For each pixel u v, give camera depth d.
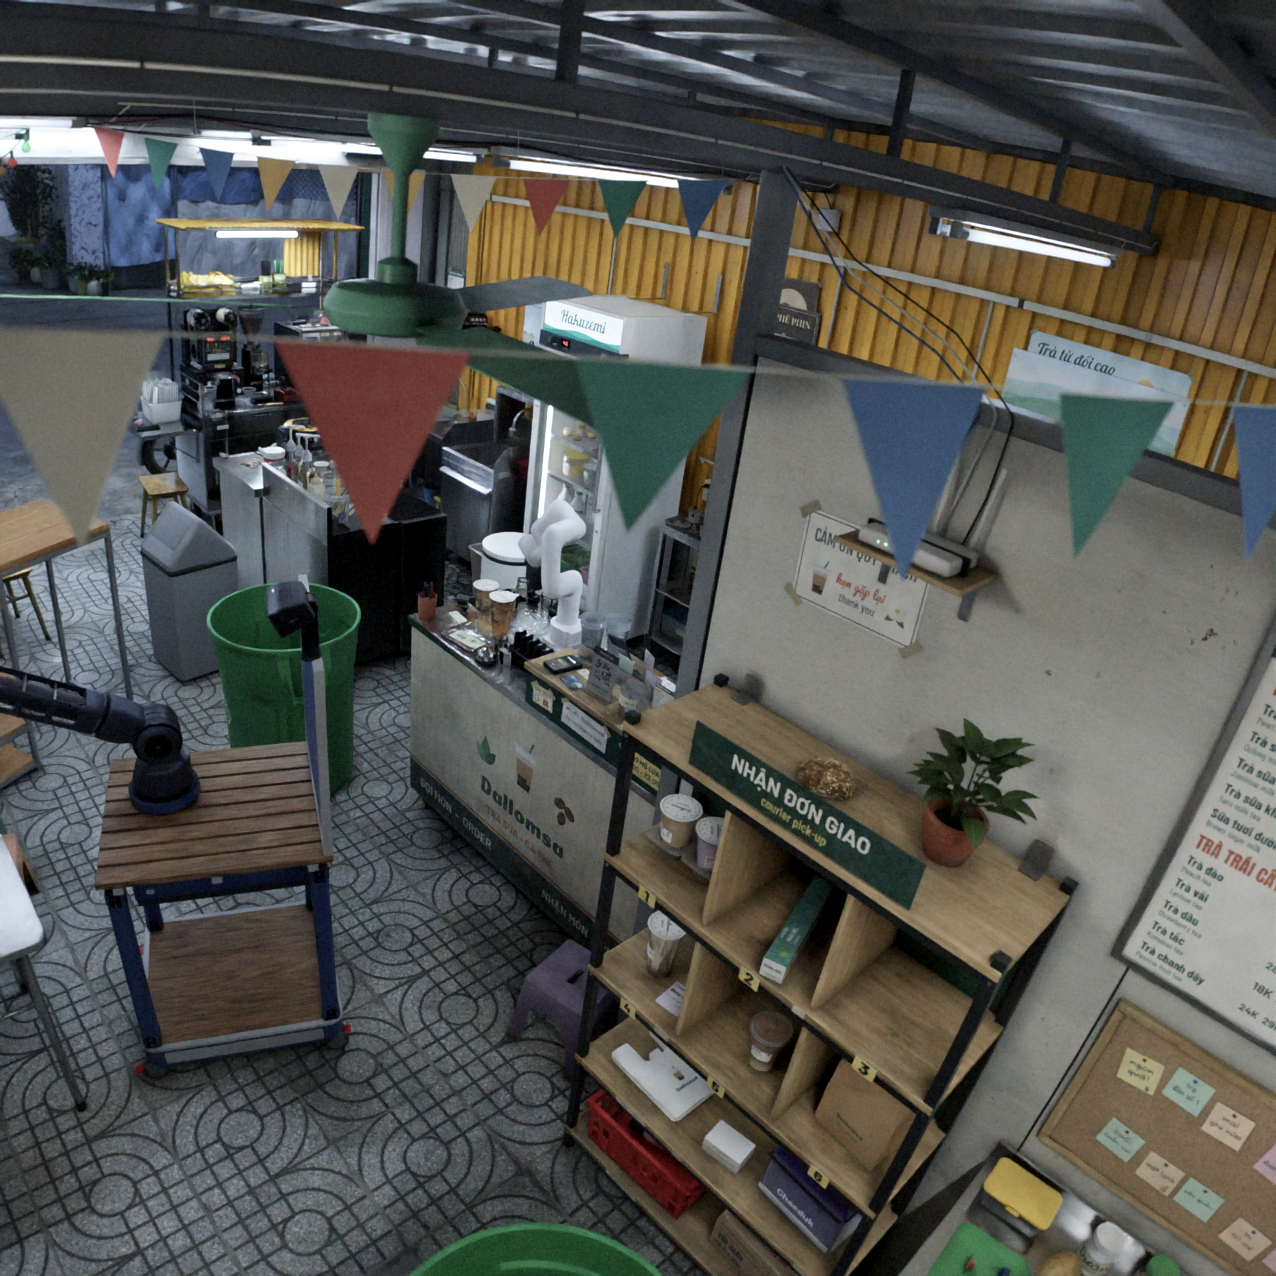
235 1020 2.677
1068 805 1.605
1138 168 2.890
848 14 1.585
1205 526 1.327
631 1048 2.448
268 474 4.663
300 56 1.031
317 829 2.520
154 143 2.069
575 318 4.620
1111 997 1.621
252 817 2.534
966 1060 1.677
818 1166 1.833
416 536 4.654
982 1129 1.906
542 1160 2.582
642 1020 2.173
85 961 2.949
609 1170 2.479
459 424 5.952
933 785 1.546
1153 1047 1.559
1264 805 1.339
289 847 2.440
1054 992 1.706
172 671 4.577
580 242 5.539
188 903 3.269
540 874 3.318
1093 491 0.652
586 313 4.554
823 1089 2.011
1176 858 1.464
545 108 1.291
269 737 3.659
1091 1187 1.727
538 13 2.014
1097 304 3.526
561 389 0.991
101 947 3.015
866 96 3.079
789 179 1.726
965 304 3.940
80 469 0.488
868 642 1.844
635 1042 2.497
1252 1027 1.415
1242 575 1.303
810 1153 1.860
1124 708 1.490
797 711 2.023
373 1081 2.740
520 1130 2.662
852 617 1.856
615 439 0.575
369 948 3.220
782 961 1.798
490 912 3.463
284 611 2.069
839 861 1.604
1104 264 2.937
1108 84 1.707
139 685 4.472
